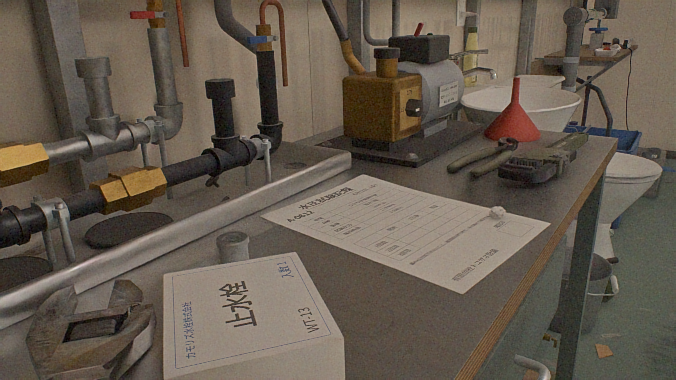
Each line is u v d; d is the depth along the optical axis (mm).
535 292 545
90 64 599
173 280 362
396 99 853
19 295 437
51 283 458
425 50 949
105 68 611
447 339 403
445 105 1013
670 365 1544
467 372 385
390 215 647
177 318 316
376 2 1346
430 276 496
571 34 2407
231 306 328
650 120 3593
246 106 1016
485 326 418
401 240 576
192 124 912
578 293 1092
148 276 514
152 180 580
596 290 1621
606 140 978
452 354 385
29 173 561
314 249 562
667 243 2328
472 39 1652
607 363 1561
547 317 639
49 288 457
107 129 630
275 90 730
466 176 792
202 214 595
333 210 669
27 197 699
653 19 3413
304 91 1159
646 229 2478
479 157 867
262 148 715
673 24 3359
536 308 566
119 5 762
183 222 573
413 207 671
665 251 2253
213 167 658
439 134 1011
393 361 379
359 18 1222
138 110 818
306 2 1113
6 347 408
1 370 381
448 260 527
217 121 664
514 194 710
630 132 2726
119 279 465
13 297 433
